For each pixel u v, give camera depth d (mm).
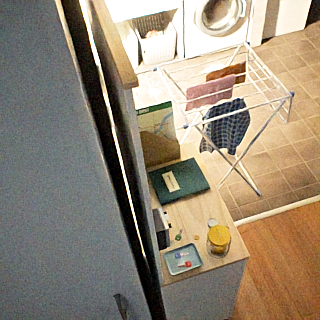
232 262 1372
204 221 1481
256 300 2105
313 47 3519
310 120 2939
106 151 1472
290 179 2602
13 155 542
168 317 1660
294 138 2834
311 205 2463
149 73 3434
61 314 1044
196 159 1680
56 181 614
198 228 1464
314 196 2504
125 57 645
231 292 1665
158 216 1163
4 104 472
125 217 1884
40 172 586
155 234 1037
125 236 743
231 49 3582
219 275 1448
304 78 3253
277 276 2183
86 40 1088
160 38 3299
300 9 3521
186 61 3510
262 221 2413
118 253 872
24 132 516
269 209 2465
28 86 463
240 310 2077
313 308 2059
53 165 583
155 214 1168
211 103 2021
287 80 3251
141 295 1014
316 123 2915
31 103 483
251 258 2262
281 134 2867
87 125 490
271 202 2497
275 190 2554
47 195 634
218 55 3536
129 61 637
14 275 802
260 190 2562
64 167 594
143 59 3541
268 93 3163
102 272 922
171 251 1399
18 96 470
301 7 3507
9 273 790
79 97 452
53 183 615
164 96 3224
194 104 1993
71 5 998
